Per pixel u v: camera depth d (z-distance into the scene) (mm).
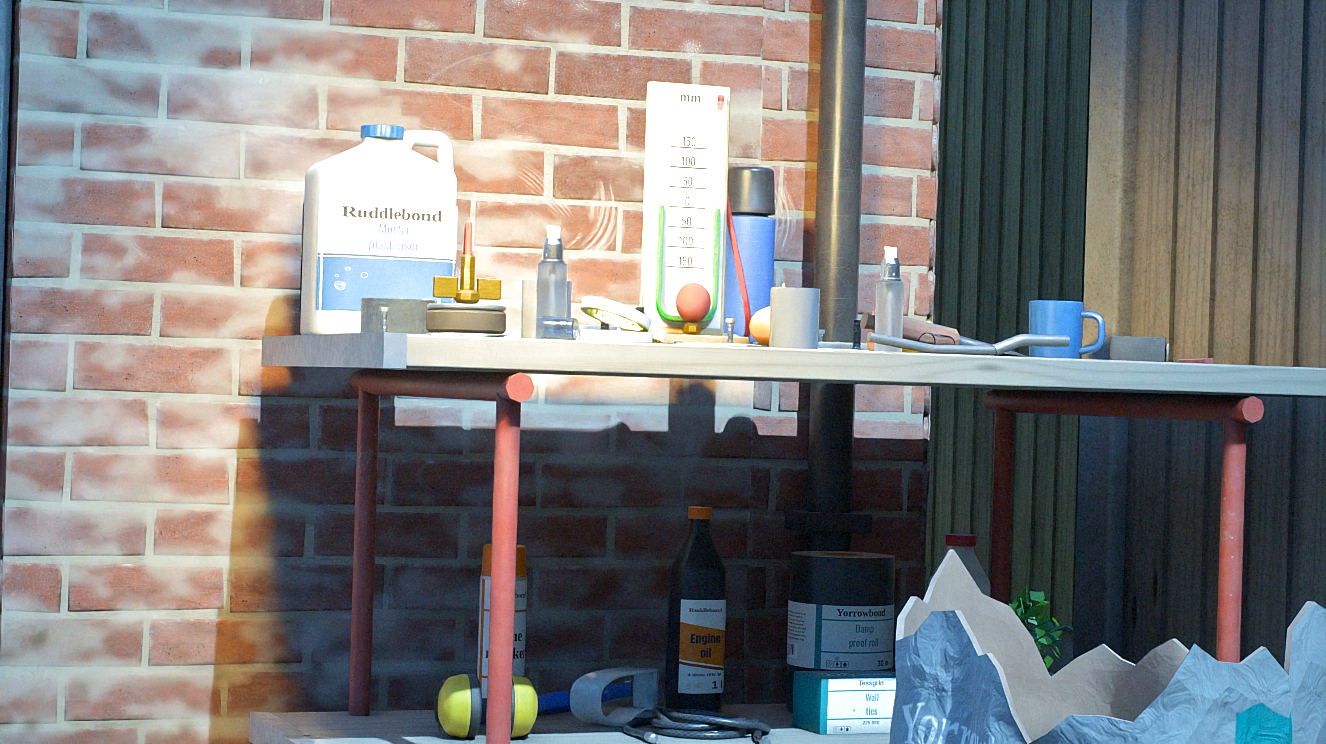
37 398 3510
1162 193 3940
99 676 3539
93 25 3532
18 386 3498
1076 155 6317
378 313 3226
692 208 3264
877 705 3504
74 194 3526
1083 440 4087
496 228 3747
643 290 3242
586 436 3802
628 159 3822
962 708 1809
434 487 3715
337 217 3391
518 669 3554
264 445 3624
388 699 3694
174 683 3580
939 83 4012
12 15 3576
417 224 3427
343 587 3666
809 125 3930
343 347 3041
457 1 3724
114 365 3546
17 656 3501
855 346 3456
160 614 3574
